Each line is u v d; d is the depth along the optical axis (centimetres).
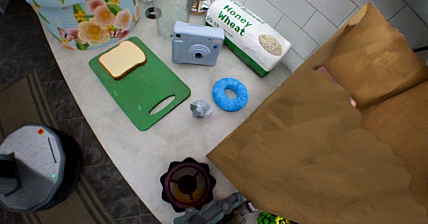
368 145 8.0
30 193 65.5
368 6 20.2
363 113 30.1
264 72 47.5
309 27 42.0
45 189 69.3
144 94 39.1
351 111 7.6
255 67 48.8
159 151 35.8
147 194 31.7
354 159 9.5
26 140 74.9
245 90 44.9
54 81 117.4
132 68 40.0
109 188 100.8
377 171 8.7
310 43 44.8
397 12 24.2
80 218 87.1
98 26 36.1
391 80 23.5
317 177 13.7
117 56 39.9
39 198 66.3
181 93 41.7
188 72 45.8
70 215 85.8
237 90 44.9
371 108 28.7
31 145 75.0
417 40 23.8
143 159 34.3
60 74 121.2
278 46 41.8
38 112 104.0
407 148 15.0
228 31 46.3
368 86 27.5
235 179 33.6
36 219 77.0
